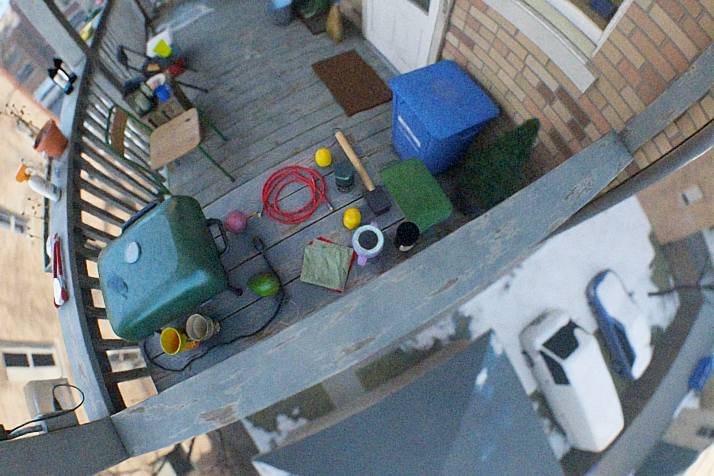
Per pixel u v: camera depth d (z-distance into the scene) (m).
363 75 2.087
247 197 0.928
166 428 0.531
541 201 0.673
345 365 0.582
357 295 0.619
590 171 0.700
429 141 1.346
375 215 0.886
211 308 0.836
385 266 0.868
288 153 1.914
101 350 0.678
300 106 2.019
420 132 1.381
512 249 0.642
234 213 0.844
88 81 1.022
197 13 2.499
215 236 0.895
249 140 1.950
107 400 0.552
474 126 1.336
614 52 0.620
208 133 1.981
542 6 0.824
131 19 1.856
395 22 1.713
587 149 0.720
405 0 1.444
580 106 0.919
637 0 0.395
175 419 0.539
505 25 1.010
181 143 1.440
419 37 1.598
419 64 1.784
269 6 2.142
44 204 0.772
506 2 0.875
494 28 1.078
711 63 0.248
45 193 0.623
